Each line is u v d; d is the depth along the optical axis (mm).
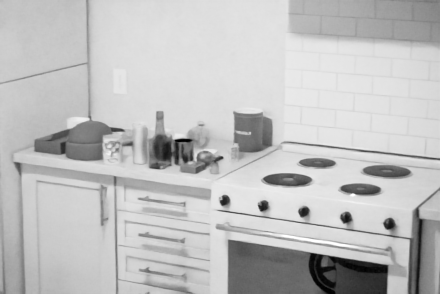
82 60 4829
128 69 4841
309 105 4470
